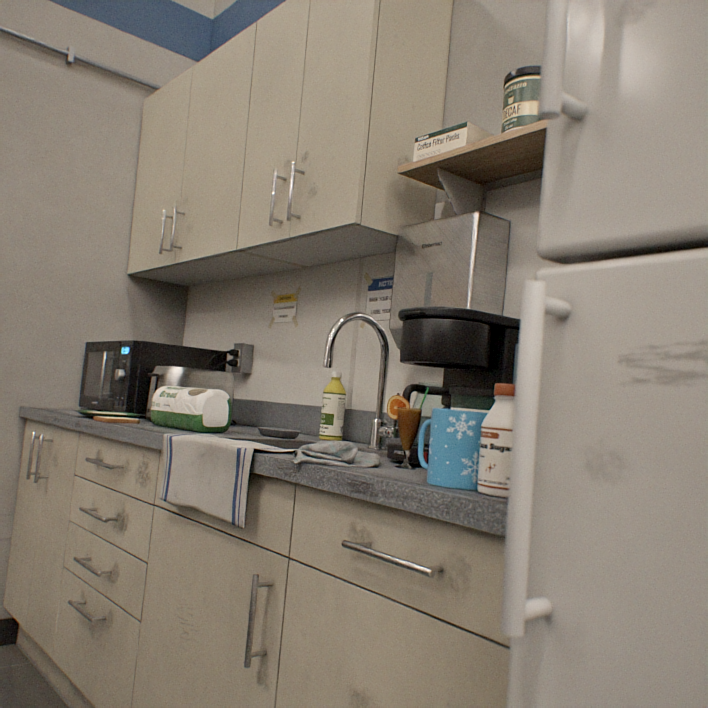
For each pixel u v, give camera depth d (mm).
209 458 1544
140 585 1811
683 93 655
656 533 629
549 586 706
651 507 635
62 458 2387
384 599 1117
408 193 1931
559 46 701
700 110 641
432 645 1030
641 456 647
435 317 1424
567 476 703
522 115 1589
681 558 610
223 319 2900
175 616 1647
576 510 692
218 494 1485
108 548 1998
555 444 717
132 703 1769
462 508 977
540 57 1772
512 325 1486
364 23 1875
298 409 2380
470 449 1080
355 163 1841
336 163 1907
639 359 658
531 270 1714
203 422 1967
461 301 1702
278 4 2816
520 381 684
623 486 657
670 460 626
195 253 2521
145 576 1795
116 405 2534
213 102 2529
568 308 716
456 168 1761
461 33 1999
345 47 1931
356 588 1171
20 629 2734
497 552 957
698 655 592
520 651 725
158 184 2841
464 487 1076
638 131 685
